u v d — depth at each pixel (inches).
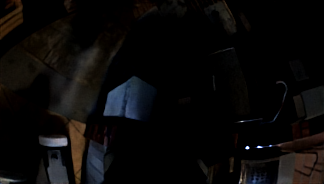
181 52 43.34
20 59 15.94
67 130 25.66
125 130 15.75
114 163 3.17
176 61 45.85
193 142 8.60
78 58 31.38
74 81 29.72
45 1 15.97
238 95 12.68
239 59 14.13
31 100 18.69
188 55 42.13
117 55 43.68
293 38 17.09
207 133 11.20
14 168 7.59
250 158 15.02
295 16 12.19
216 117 13.70
